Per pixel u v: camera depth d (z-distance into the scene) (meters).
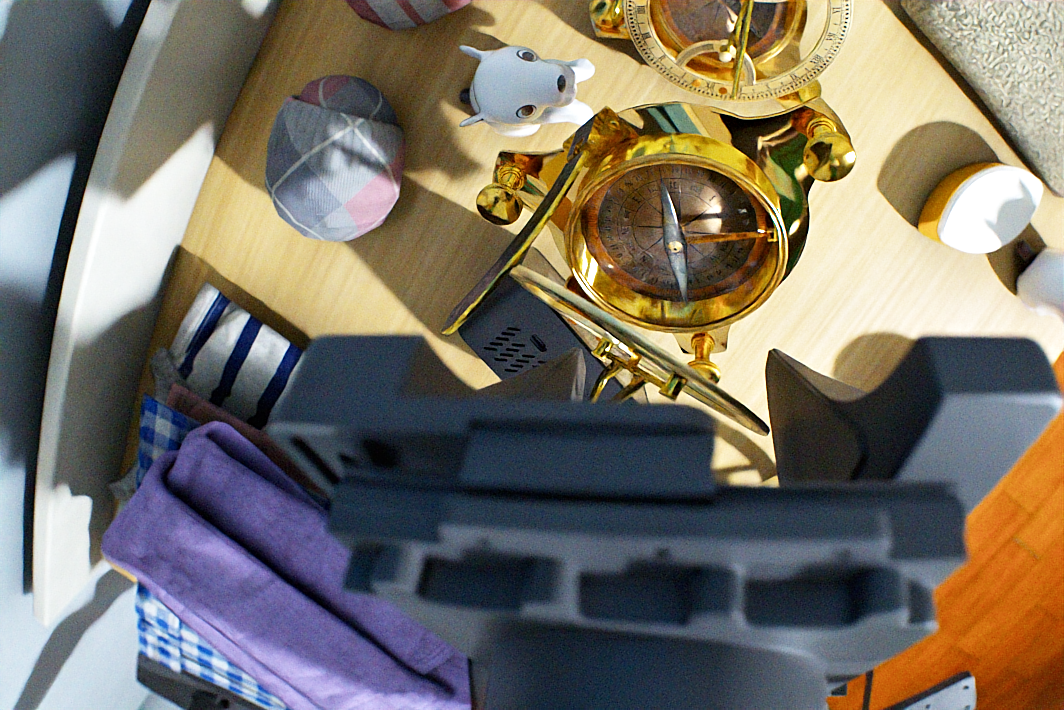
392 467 0.079
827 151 0.149
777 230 0.175
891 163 0.292
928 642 1.578
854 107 0.283
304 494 0.282
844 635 0.066
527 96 0.218
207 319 0.314
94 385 0.310
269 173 0.268
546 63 0.216
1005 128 0.266
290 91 0.300
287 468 0.319
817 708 0.074
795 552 0.059
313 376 0.083
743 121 0.167
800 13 0.243
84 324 0.270
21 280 0.246
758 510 0.059
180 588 0.298
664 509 0.061
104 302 0.281
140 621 0.356
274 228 0.329
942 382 0.063
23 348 0.272
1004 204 0.266
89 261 0.250
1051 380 0.060
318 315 0.348
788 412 0.148
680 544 0.060
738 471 0.367
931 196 0.289
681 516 0.060
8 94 0.177
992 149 0.281
